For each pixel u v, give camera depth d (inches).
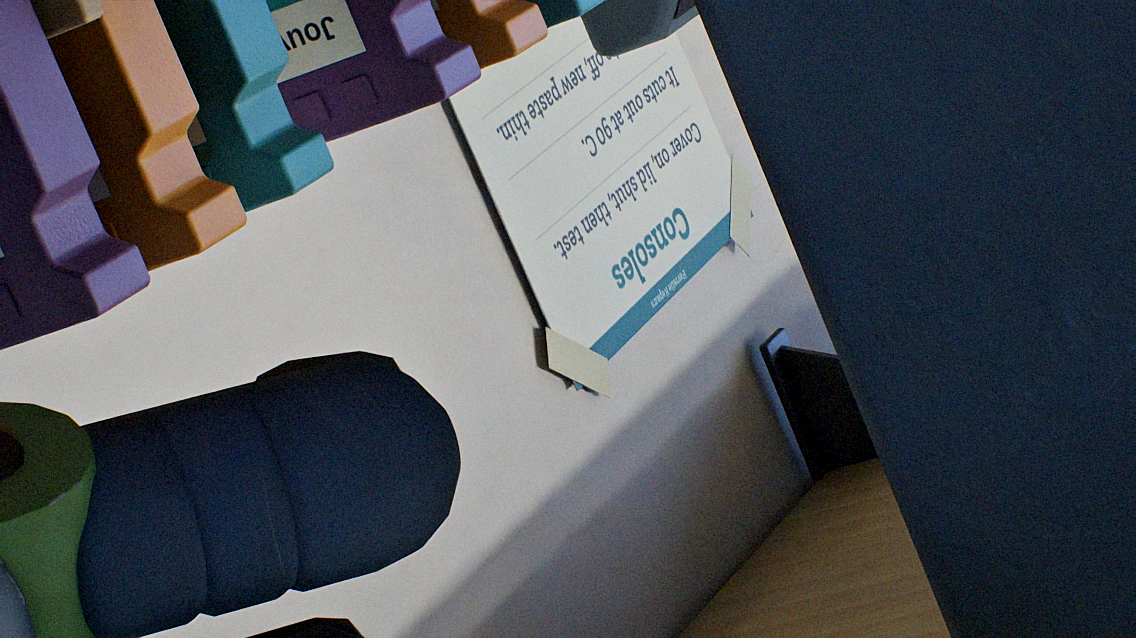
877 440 8.83
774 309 41.79
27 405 8.33
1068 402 8.57
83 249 20.83
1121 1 8.18
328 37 25.20
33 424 8.25
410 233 34.62
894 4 8.41
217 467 8.19
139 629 8.25
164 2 22.71
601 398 37.19
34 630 7.98
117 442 8.19
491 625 33.85
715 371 39.87
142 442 8.20
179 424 8.25
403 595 32.58
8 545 7.91
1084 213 8.39
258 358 31.54
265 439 8.25
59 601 8.06
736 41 8.60
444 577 33.32
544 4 27.35
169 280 30.64
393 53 25.03
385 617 32.19
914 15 8.40
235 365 31.18
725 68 8.66
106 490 8.10
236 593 8.28
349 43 25.14
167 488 8.14
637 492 37.30
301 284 32.55
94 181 21.79
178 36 22.75
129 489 8.12
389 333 33.71
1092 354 8.50
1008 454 8.68
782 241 42.56
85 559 8.07
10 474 8.05
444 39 25.49
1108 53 8.24
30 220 20.51
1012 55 8.33
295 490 8.24
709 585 38.20
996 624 8.85
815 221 8.68
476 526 34.13
